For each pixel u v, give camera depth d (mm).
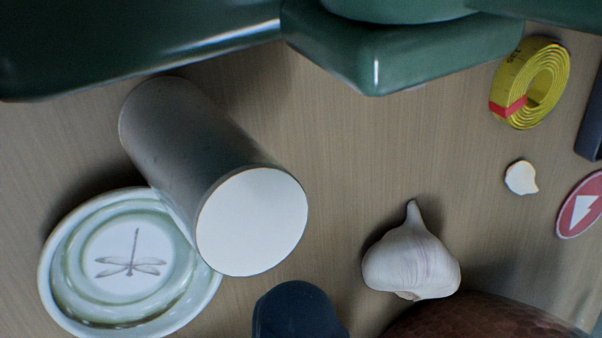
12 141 246
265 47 278
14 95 93
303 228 232
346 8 85
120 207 279
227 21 101
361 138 344
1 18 83
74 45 90
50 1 85
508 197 459
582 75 413
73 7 87
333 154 341
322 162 340
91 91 250
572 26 75
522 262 535
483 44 92
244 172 201
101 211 274
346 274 415
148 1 92
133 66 99
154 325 327
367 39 84
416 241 379
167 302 330
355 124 335
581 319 693
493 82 370
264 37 109
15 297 292
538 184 470
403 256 378
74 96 248
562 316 659
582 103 433
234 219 210
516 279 549
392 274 380
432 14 83
